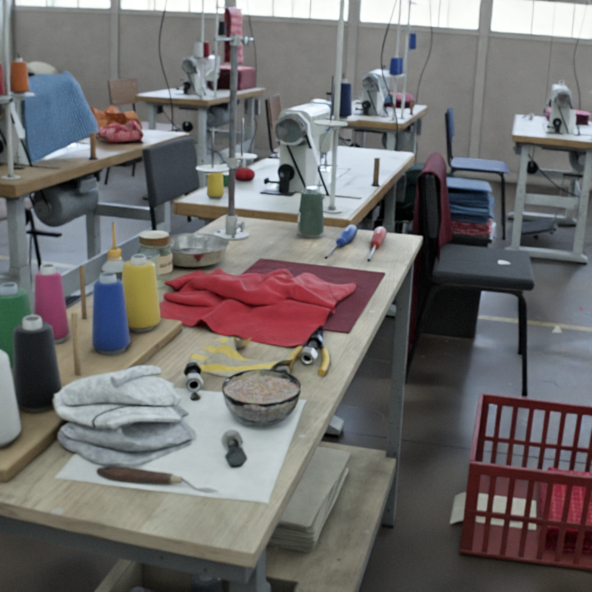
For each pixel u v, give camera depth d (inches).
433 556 76.43
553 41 265.30
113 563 71.04
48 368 35.42
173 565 29.80
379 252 68.94
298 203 93.82
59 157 112.24
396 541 78.40
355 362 46.09
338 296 54.98
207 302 51.92
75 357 39.52
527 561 75.76
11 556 70.09
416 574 73.56
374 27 272.99
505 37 267.33
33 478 31.66
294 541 62.63
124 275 45.28
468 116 276.16
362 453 78.68
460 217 129.03
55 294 42.70
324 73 279.92
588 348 132.70
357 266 64.49
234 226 70.02
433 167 110.15
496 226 213.29
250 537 29.40
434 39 271.39
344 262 65.31
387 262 66.18
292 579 59.32
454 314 132.37
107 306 41.83
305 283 56.99
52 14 289.49
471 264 114.47
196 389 40.59
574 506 80.92
